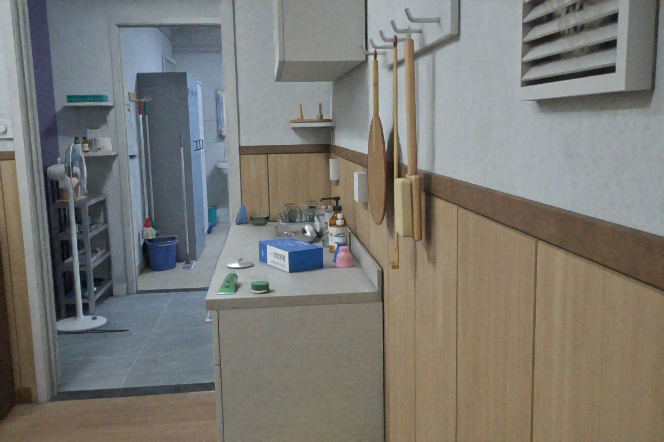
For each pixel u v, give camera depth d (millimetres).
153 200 6187
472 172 945
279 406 1736
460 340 1023
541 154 705
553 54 618
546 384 704
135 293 5121
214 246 7073
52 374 3158
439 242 1129
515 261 780
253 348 1705
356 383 1748
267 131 3034
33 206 2997
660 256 486
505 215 801
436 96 1130
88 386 3296
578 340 626
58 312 4644
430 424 1245
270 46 2978
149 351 3789
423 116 1229
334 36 1851
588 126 600
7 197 2959
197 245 6408
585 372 615
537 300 720
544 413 712
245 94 2999
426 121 1207
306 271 1966
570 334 643
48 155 4888
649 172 507
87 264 4456
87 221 4420
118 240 5035
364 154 1964
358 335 1729
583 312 614
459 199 992
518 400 787
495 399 870
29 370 3086
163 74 6025
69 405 3075
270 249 2051
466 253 975
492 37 844
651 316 505
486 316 894
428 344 1237
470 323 968
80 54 4807
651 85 496
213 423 2852
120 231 5027
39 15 4738
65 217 4747
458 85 999
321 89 3030
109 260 5039
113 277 5074
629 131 533
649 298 506
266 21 2960
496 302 852
